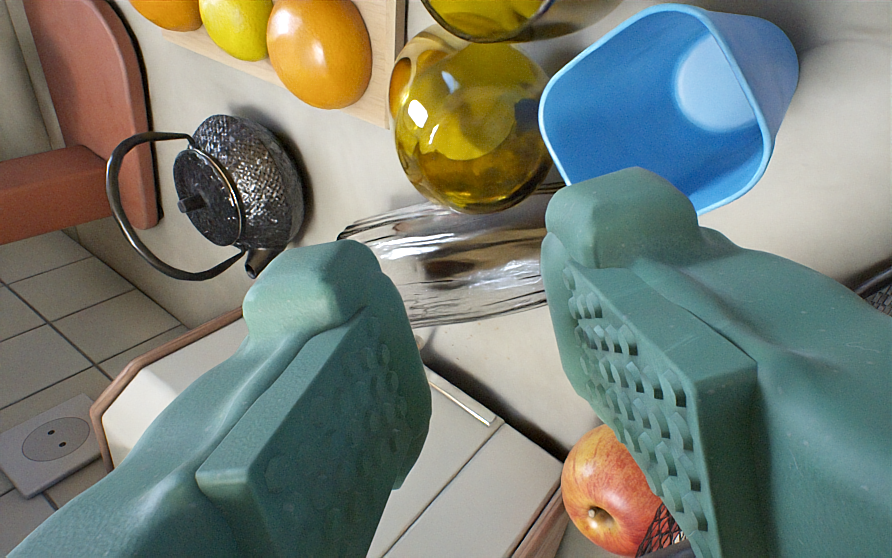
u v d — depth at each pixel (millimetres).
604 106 231
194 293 689
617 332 58
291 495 53
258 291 72
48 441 580
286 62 349
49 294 755
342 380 65
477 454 383
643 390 55
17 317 717
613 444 319
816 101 241
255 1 380
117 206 411
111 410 399
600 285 63
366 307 74
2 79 767
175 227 650
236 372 69
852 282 259
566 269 70
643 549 205
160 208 648
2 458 562
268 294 72
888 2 218
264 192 435
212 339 436
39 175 591
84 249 838
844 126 239
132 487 54
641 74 243
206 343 432
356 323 70
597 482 311
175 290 718
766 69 188
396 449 74
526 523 348
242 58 405
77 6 535
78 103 615
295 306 71
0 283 762
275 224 449
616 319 57
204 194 445
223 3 379
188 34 462
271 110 463
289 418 54
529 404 412
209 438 58
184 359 417
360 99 375
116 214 411
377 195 425
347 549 60
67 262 811
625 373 57
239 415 57
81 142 650
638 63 234
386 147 400
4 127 834
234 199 431
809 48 236
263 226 448
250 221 445
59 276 785
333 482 60
